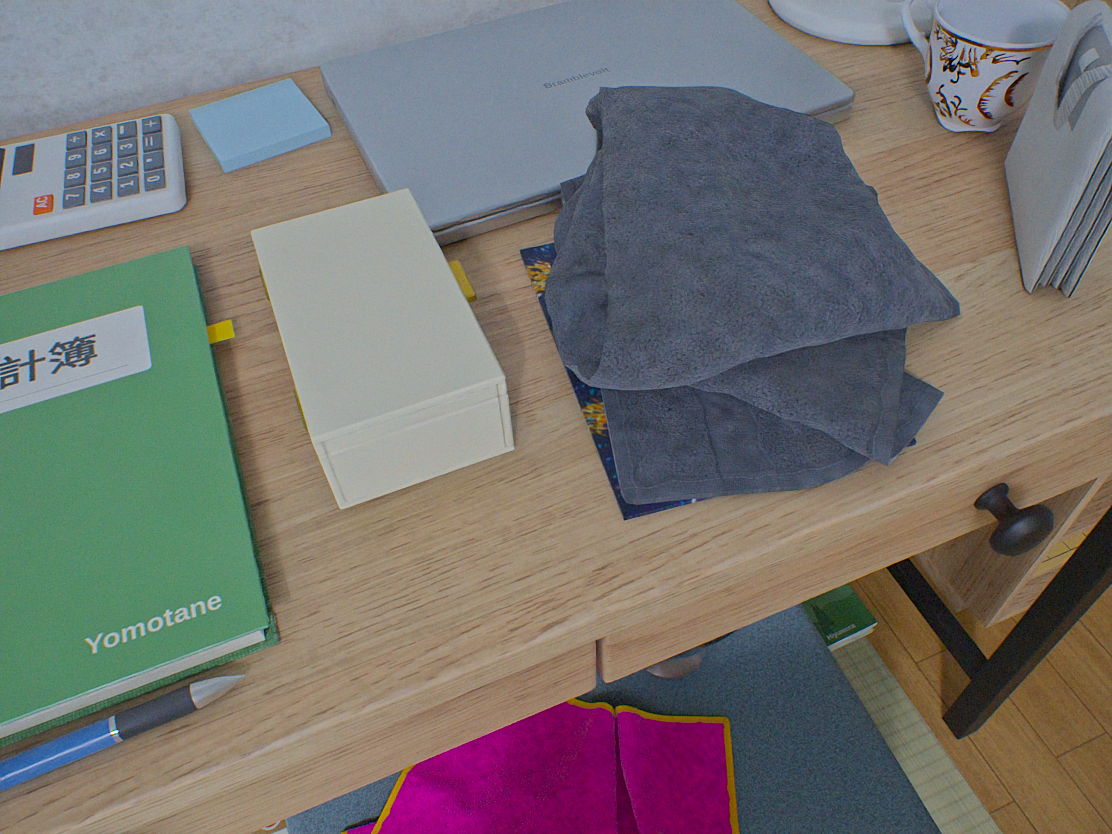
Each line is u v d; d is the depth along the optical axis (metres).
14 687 0.330
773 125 0.478
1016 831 0.957
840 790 0.584
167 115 0.590
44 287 0.478
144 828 0.360
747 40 0.618
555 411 0.428
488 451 0.406
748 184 0.458
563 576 0.369
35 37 0.582
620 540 0.379
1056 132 0.452
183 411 0.416
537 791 0.576
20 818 0.315
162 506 0.381
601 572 0.370
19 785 0.322
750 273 0.399
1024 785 0.987
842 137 0.568
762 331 0.390
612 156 0.456
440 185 0.522
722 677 0.637
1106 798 0.975
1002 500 0.455
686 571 0.368
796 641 0.653
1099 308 0.459
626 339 0.383
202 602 0.350
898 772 0.592
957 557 1.085
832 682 0.632
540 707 0.432
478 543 0.381
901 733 1.030
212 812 0.374
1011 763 1.003
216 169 0.573
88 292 0.474
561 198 0.523
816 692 0.627
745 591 0.428
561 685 0.423
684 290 0.399
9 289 0.503
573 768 0.581
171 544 0.368
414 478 0.399
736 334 0.388
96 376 0.433
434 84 0.597
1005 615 1.072
